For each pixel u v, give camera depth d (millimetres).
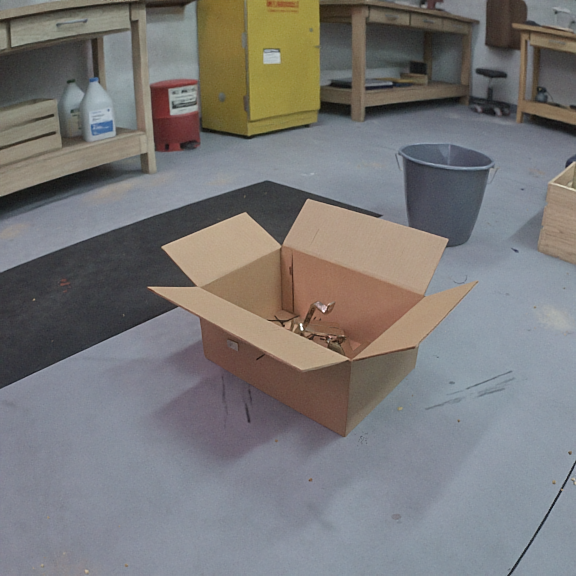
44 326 1115
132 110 2715
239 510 684
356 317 1032
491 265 1375
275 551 617
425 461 757
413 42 4405
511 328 1087
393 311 959
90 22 1744
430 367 978
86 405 884
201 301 845
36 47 1878
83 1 1630
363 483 726
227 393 926
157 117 2571
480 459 748
